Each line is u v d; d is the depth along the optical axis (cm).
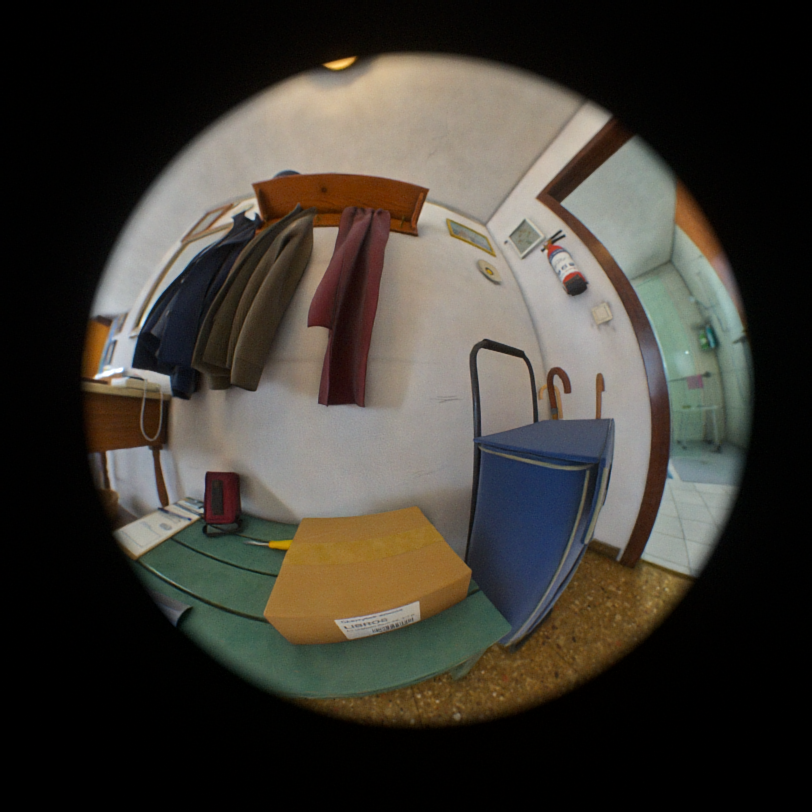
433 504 36.6
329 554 12.2
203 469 14.6
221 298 12.3
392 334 40.2
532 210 40.8
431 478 37.7
